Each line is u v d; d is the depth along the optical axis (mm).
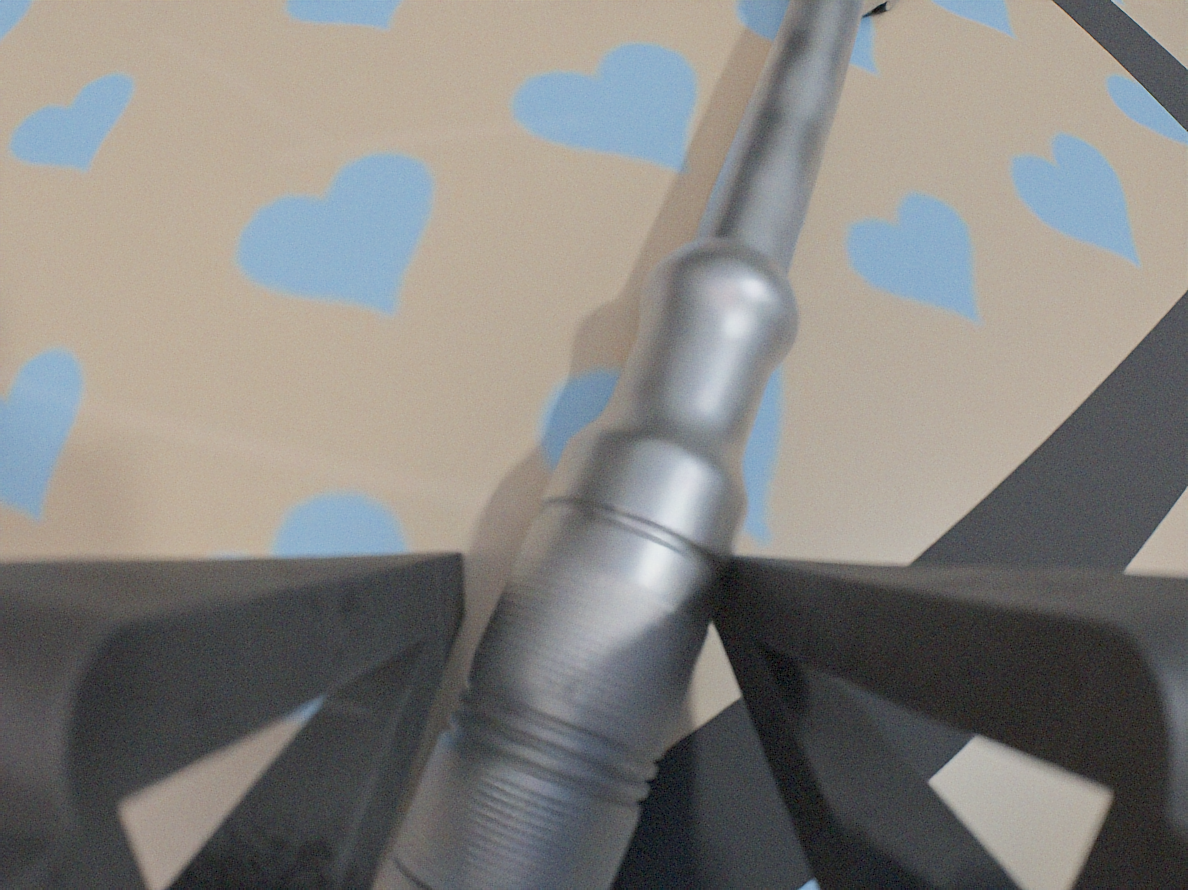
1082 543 121
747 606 90
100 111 136
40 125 134
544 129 141
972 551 118
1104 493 125
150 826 90
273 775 64
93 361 115
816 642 70
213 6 150
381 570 68
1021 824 102
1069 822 102
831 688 80
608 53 151
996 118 159
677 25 156
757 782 102
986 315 136
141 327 118
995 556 118
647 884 96
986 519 120
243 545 108
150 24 147
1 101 135
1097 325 139
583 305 127
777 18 162
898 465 122
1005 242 144
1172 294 146
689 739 104
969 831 60
